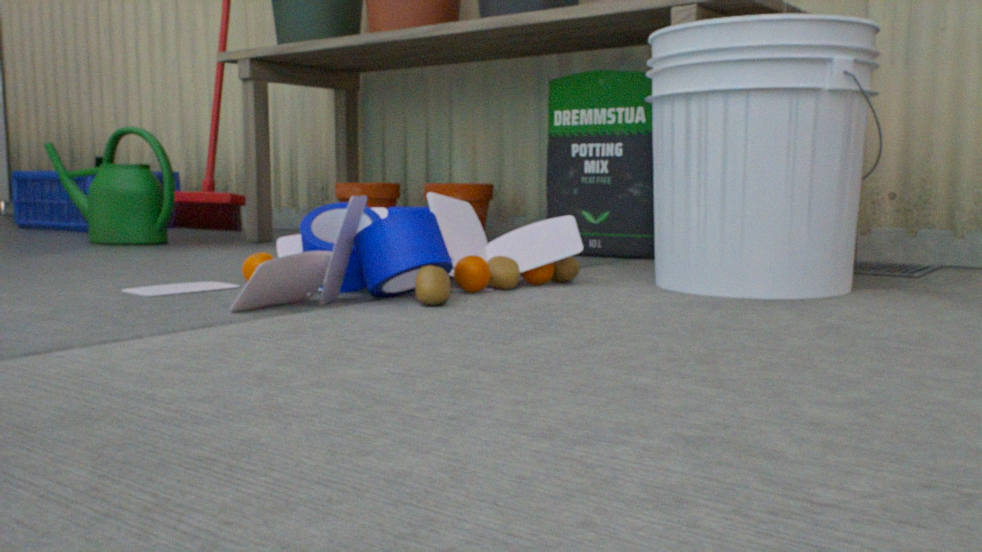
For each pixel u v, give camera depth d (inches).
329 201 97.27
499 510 16.59
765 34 43.36
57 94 129.11
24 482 18.16
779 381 27.07
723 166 45.00
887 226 63.80
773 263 44.91
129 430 21.82
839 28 43.60
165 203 79.65
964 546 15.10
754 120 44.06
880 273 55.92
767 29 43.30
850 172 45.56
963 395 25.45
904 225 62.70
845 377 27.64
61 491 17.64
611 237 67.28
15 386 26.39
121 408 23.87
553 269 50.48
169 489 17.72
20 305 42.75
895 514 16.49
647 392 25.64
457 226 51.73
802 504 16.95
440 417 22.95
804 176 44.29
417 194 89.98
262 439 21.05
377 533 15.52
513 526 15.83
